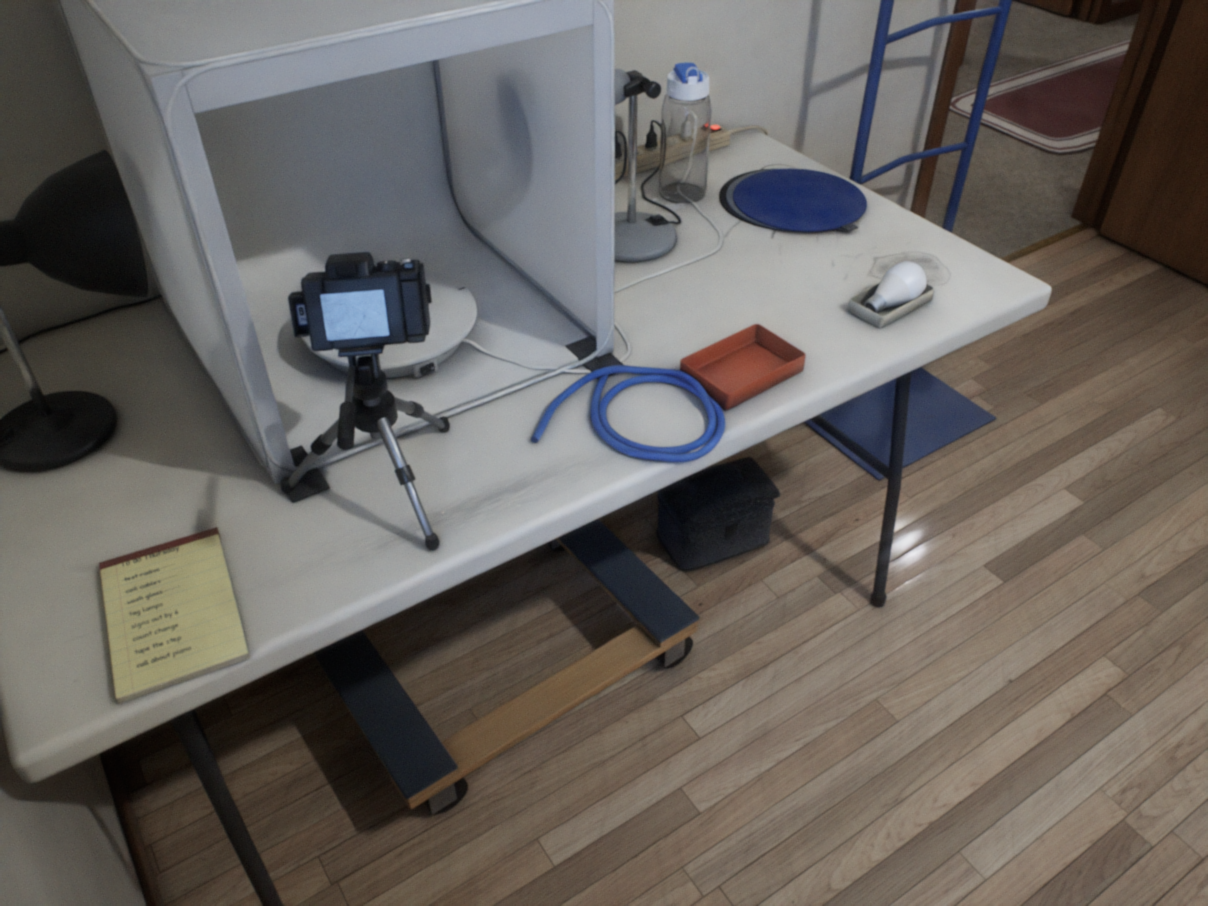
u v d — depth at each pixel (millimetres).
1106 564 2103
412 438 1279
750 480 2072
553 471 1230
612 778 1729
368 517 1170
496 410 1322
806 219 1698
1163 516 2211
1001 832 1652
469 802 1695
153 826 1664
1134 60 2896
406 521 1165
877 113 2261
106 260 1125
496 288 1544
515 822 1668
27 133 1330
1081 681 1879
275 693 1864
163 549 1119
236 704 1846
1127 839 1642
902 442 1779
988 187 3422
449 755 1597
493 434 1284
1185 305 2858
